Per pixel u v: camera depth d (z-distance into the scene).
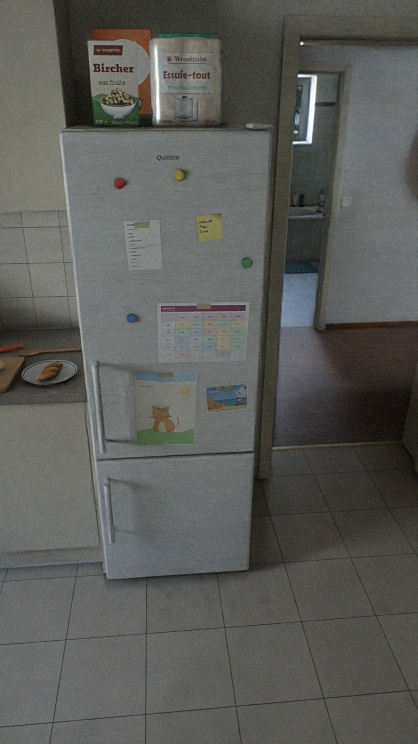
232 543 2.159
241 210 1.578
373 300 4.697
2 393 1.844
